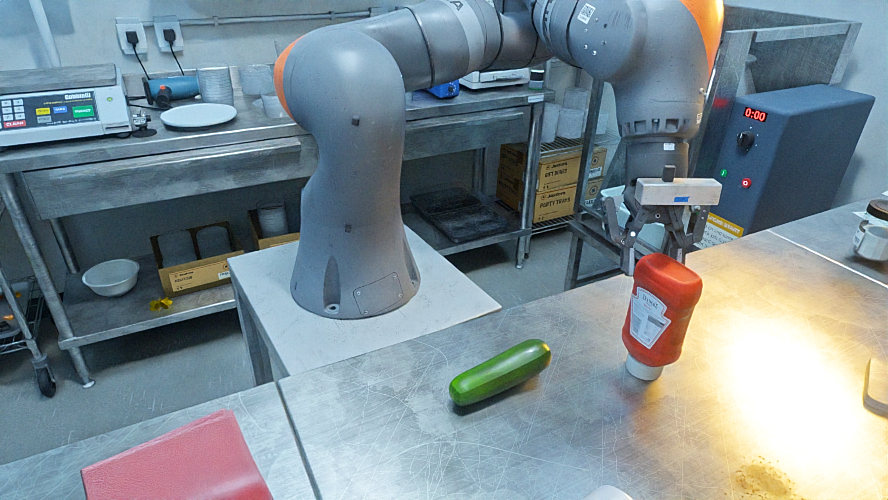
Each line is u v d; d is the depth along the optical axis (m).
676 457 0.639
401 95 0.812
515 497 0.590
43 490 0.586
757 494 0.599
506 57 0.972
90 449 0.633
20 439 1.752
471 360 0.776
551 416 0.689
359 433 0.660
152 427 0.662
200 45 2.093
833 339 0.832
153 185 1.712
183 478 0.590
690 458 0.638
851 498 0.597
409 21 0.874
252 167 1.828
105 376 2.002
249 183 1.848
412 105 2.023
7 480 0.596
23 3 1.804
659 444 0.655
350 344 0.885
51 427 1.796
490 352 0.791
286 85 0.817
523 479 0.609
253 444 0.643
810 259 1.036
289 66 0.807
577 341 0.816
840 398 0.726
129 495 0.571
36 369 1.882
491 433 0.664
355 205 0.868
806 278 0.979
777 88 1.938
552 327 0.844
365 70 0.768
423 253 1.137
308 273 0.944
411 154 2.083
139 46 1.977
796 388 0.740
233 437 0.637
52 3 1.837
